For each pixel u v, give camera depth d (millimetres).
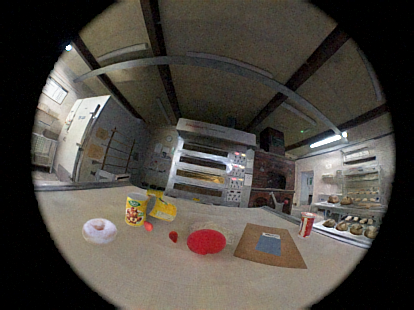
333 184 2216
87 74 769
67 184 139
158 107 2745
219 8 394
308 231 212
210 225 293
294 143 3360
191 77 1618
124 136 2033
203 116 3025
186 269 120
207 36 804
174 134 3940
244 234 302
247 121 2844
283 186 2493
